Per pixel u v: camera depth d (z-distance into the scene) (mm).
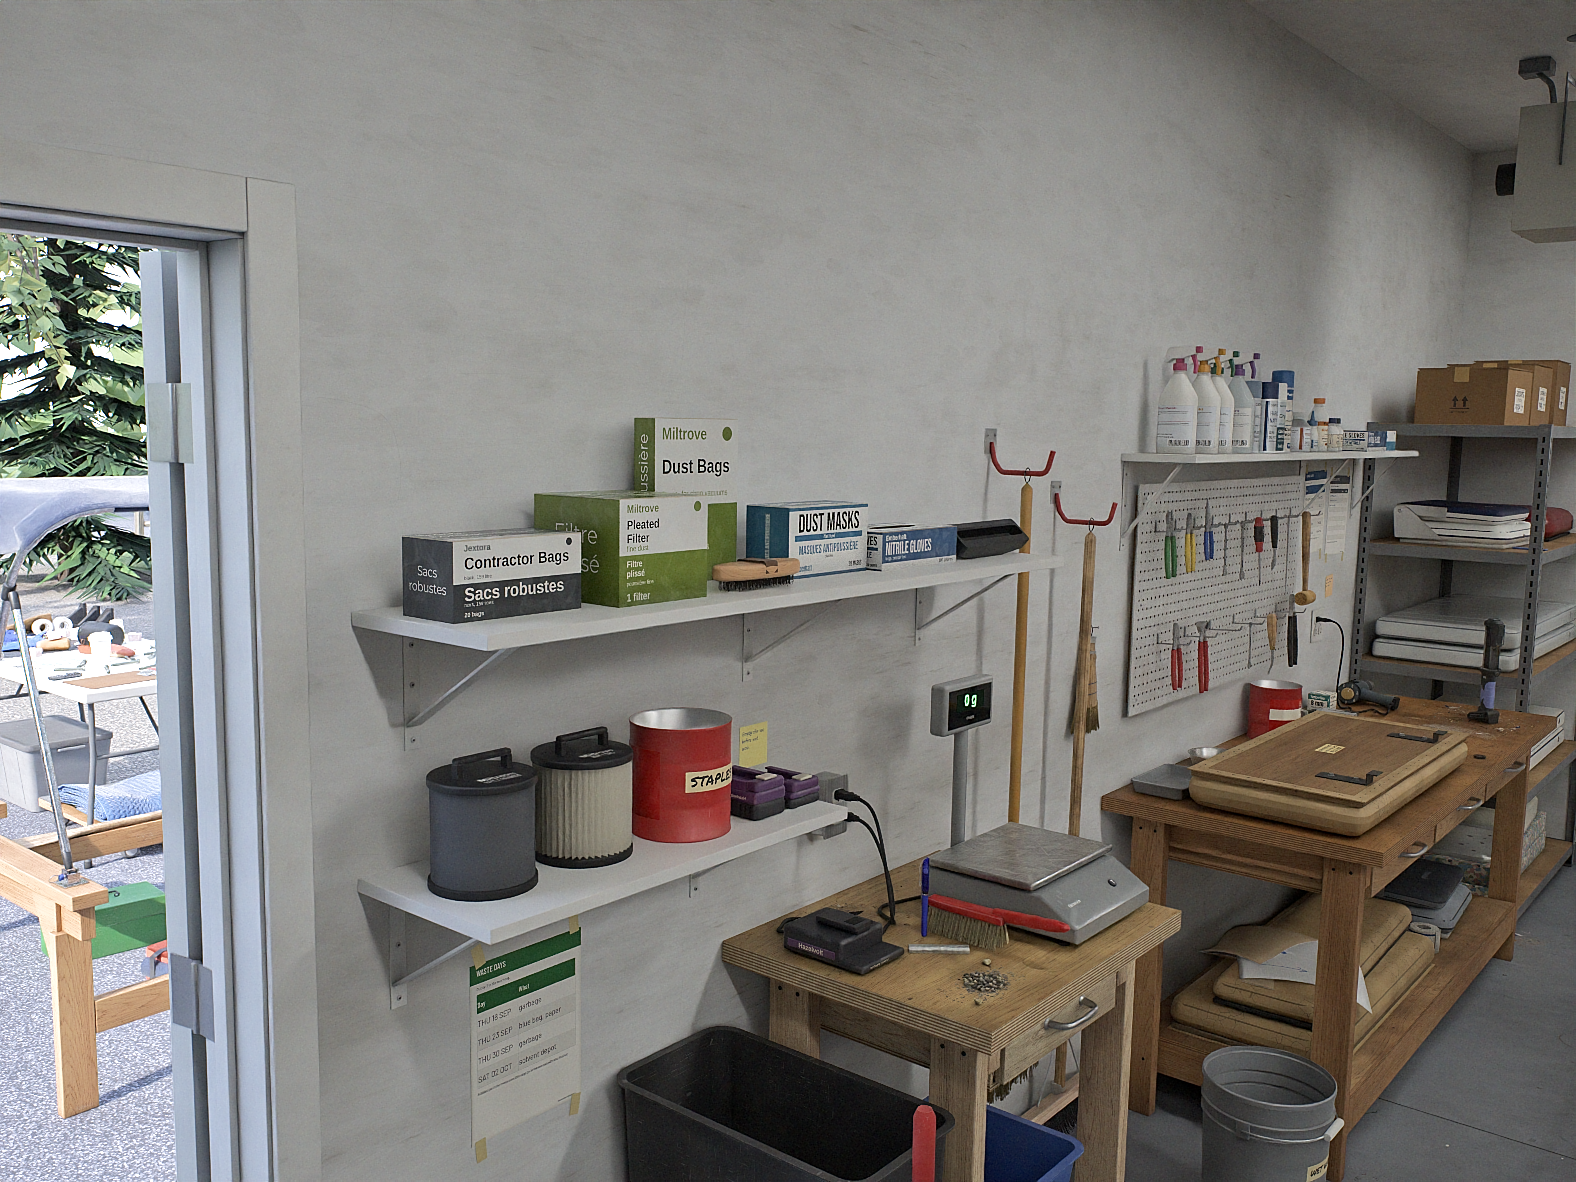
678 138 2153
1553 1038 4125
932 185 2706
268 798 1693
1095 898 2496
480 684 1949
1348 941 3240
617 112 2049
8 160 1399
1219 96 3726
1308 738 3790
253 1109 1766
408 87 1768
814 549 2250
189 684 1814
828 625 2575
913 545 2428
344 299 1725
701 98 2184
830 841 2645
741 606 1946
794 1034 2404
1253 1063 3216
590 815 1876
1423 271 5374
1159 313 3561
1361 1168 3379
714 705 2345
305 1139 1780
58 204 1440
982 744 3060
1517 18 3911
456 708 1920
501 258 1908
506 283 1919
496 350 1916
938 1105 2217
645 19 2076
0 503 3864
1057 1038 2373
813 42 2385
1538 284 5696
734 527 2217
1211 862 3521
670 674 2252
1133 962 2599
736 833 2045
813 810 2173
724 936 2423
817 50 2395
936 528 2481
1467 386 4814
